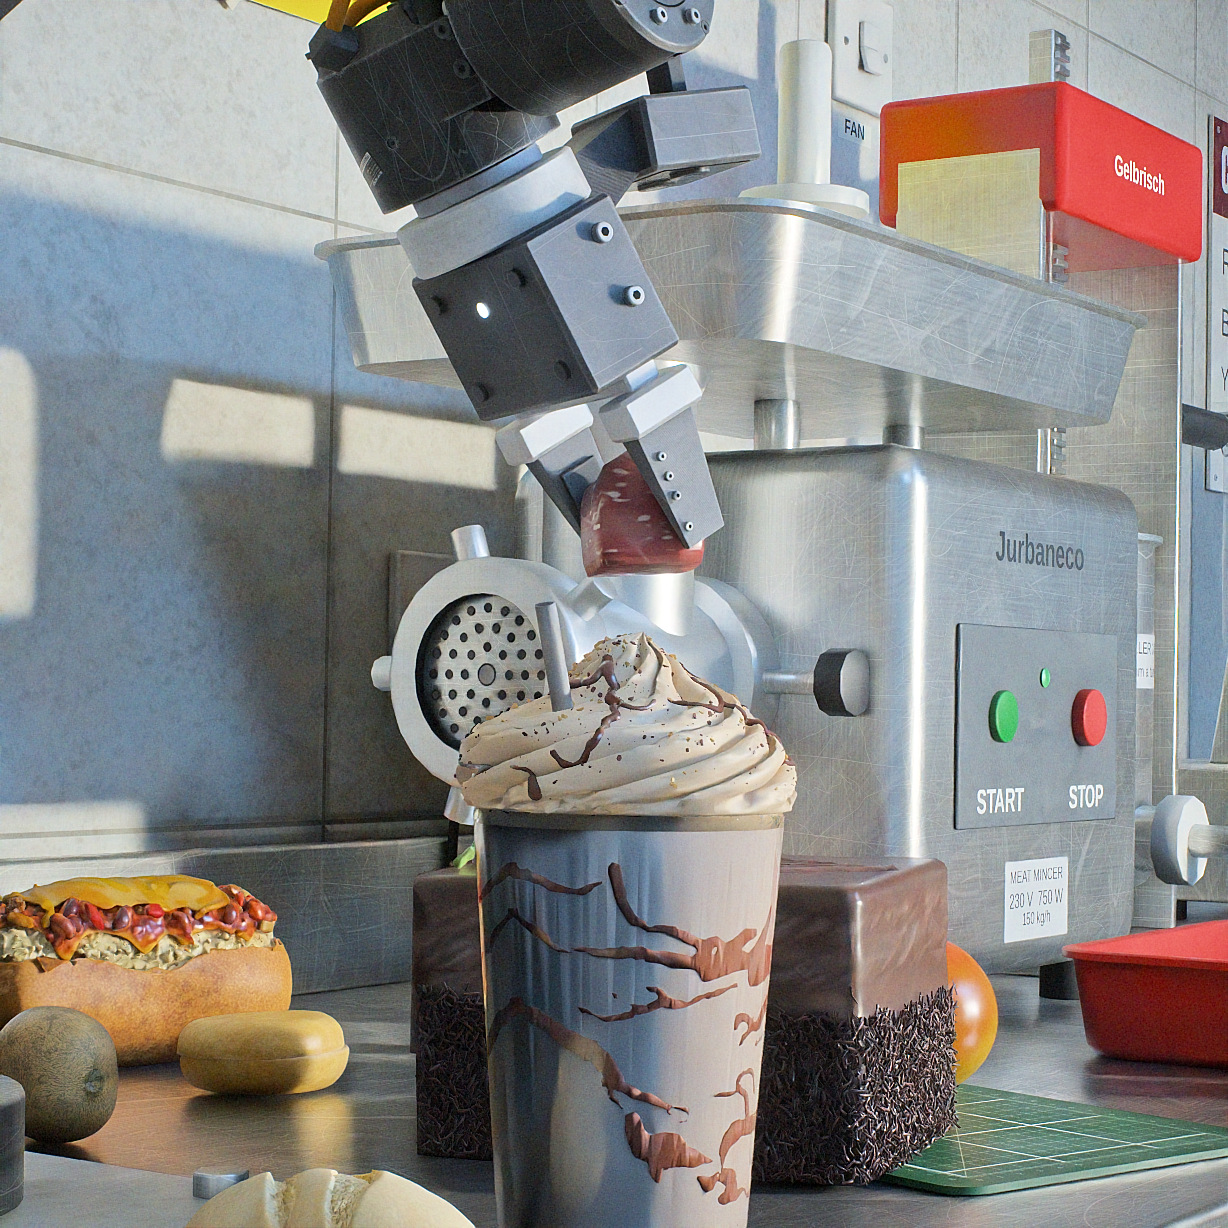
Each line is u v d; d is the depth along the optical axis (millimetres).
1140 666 1649
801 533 1256
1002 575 1306
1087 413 1396
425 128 742
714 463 1291
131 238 1310
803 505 1256
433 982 911
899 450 1245
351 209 1451
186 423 1342
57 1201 705
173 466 1334
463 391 1536
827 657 1220
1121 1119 996
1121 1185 877
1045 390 1349
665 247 1129
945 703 1254
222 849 1341
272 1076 1024
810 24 1874
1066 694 1363
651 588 1204
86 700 1284
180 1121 974
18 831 1246
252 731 1384
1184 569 2456
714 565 1283
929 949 934
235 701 1373
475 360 792
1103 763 1402
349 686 1450
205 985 1115
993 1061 1178
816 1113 857
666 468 768
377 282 1220
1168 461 1762
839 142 1909
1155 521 1766
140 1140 931
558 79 721
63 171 1271
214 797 1359
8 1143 688
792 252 1124
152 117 1322
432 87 738
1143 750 1652
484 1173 880
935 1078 926
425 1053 911
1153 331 1771
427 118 741
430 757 1160
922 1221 810
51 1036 907
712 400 1359
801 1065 860
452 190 756
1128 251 1717
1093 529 1398
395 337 1220
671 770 680
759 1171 862
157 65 1325
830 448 1267
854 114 1928
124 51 1305
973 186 1607
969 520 1276
